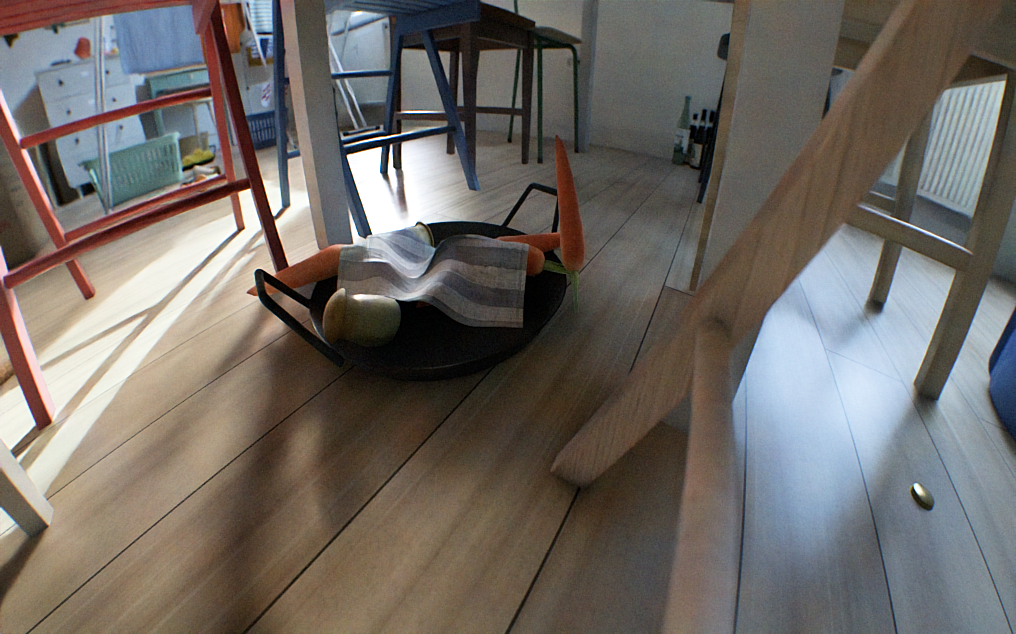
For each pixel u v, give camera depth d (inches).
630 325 18.09
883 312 20.45
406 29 34.59
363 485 10.46
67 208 61.49
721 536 3.11
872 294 22.15
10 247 26.33
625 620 7.61
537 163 53.58
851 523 8.70
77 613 5.41
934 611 5.91
